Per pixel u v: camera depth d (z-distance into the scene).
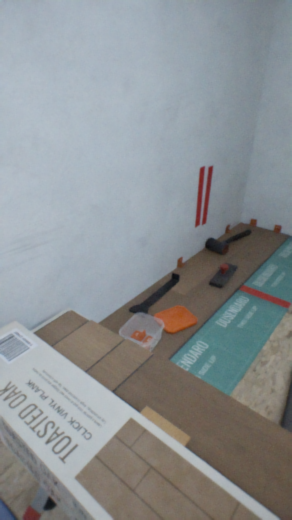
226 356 1.099
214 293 1.411
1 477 0.767
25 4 0.692
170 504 0.488
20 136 0.773
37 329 0.912
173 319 1.245
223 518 0.474
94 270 1.136
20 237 0.861
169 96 1.157
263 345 1.144
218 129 1.506
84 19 0.808
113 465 0.537
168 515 0.476
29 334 0.808
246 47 1.471
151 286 1.456
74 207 0.975
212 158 1.549
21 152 0.788
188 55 1.168
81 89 0.864
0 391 0.662
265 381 1.011
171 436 0.581
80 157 0.933
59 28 0.765
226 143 1.613
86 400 0.644
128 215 1.188
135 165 1.131
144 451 0.557
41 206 0.882
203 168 1.509
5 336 0.801
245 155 1.841
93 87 0.892
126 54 0.946
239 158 1.790
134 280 1.354
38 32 0.730
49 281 0.989
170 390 0.707
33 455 0.567
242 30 1.399
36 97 0.774
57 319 0.944
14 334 0.808
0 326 0.900
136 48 0.968
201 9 1.144
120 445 0.566
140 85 1.029
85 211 1.015
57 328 0.910
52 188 0.892
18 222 0.842
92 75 0.877
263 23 1.523
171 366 0.766
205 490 0.505
